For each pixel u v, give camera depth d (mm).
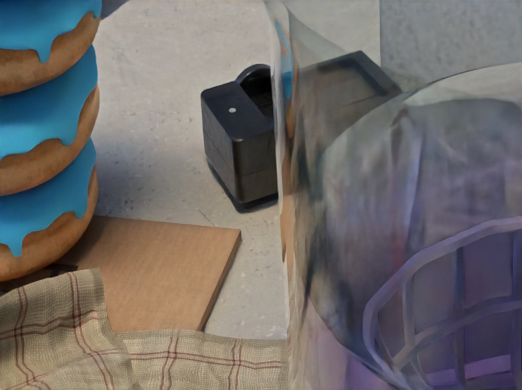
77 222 510
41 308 458
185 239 523
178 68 660
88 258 518
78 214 507
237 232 524
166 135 605
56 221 497
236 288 502
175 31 696
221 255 511
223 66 657
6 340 452
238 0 722
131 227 534
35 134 473
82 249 524
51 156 483
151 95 639
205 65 660
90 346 464
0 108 475
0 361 450
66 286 465
